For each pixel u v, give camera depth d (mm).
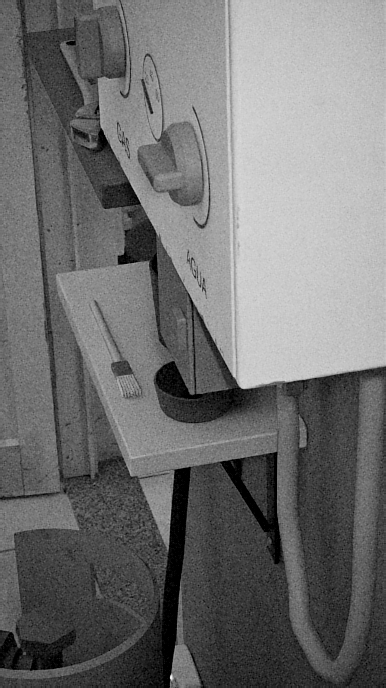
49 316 2793
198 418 1347
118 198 1196
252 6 733
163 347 1451
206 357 964
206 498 1779
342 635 1343
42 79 1386
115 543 1576
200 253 865
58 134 2635
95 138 1227
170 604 1808
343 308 819
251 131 762
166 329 1012
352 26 749
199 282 877
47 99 2603
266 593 1577
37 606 1638
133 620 1606
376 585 1233
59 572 1619
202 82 804
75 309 1510
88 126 1237
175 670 1973
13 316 2721
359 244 804
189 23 811
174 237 921
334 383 1258
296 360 827
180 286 953
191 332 953
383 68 763
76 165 2668
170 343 1006
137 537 2802
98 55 984
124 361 1421
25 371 2774
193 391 972
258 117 759
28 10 2528
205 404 1339
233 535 1678
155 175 828
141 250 3142
